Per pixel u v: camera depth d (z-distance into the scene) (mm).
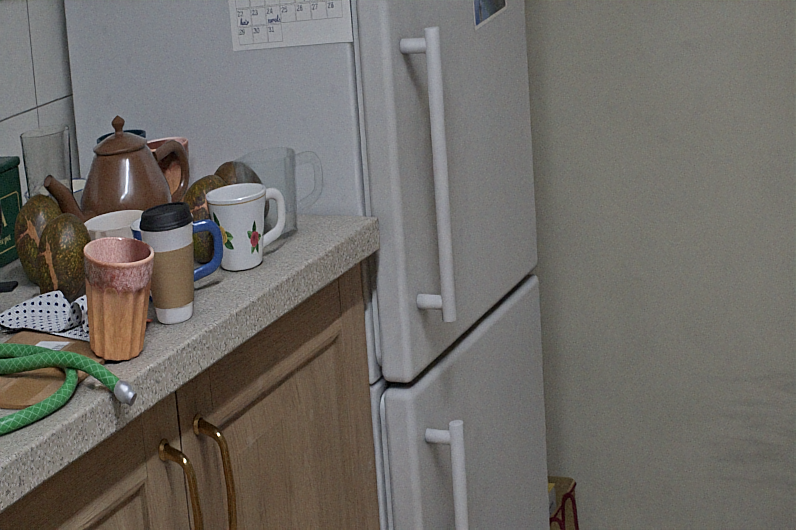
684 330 3002
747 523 3023
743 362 2955
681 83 2895
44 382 1525
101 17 2225
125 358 1578
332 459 2013
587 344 3113
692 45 2868
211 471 1733
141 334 1594
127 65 2220
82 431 1453
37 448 1388
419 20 2095
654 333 3035
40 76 2264
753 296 2916
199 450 1708
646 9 2897
